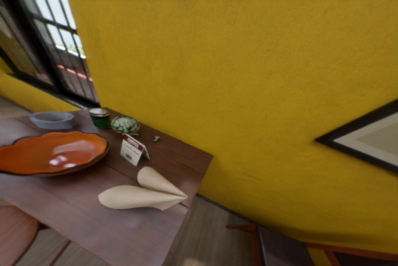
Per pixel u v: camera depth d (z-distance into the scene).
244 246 0.912
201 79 0.391
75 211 0.241
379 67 0.242
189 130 0.576
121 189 0.266
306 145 0.408
